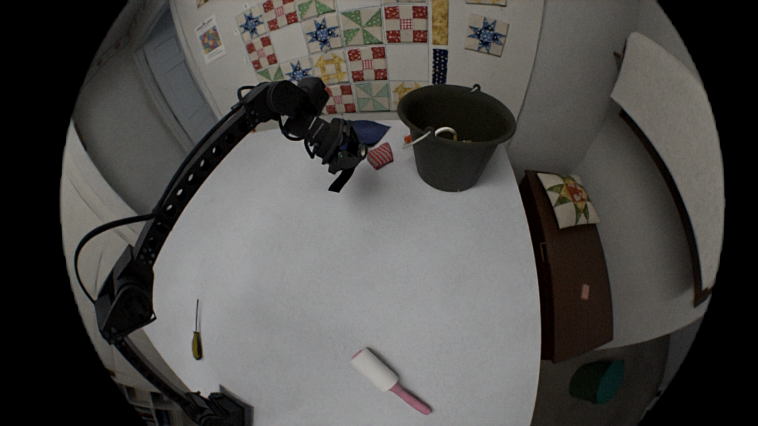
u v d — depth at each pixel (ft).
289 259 1.739
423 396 1.019
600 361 2.001
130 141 2.122
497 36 1.845
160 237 0.463
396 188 2.121
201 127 4.866
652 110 0.746
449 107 2.034
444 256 1.666
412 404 0.920
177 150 4.211
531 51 1.859
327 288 1.572
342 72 2.640
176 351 0.979
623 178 1.948
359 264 1.684
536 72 2.156
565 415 1.462
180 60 2.904
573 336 1.691
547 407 1.843
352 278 1.615
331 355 1.244
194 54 1.922
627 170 1.831
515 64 2.107
